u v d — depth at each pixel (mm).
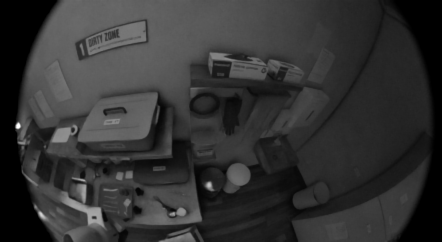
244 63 435
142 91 541
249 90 677
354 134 969
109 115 403
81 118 458
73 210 558
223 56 455
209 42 460
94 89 408
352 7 265
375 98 655
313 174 1592
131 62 412
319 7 339
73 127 353
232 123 858
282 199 1616
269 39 494
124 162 716
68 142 324
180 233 1016
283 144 1277
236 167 1344
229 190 1470
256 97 695
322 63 648
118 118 405
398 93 339
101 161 701
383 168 518
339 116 1181
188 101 677
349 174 981
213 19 384
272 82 527
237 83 487
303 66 653
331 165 1285
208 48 480
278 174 1925
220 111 802
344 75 784
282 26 443
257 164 1907
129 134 371
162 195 709
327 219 756
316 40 509
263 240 1154
